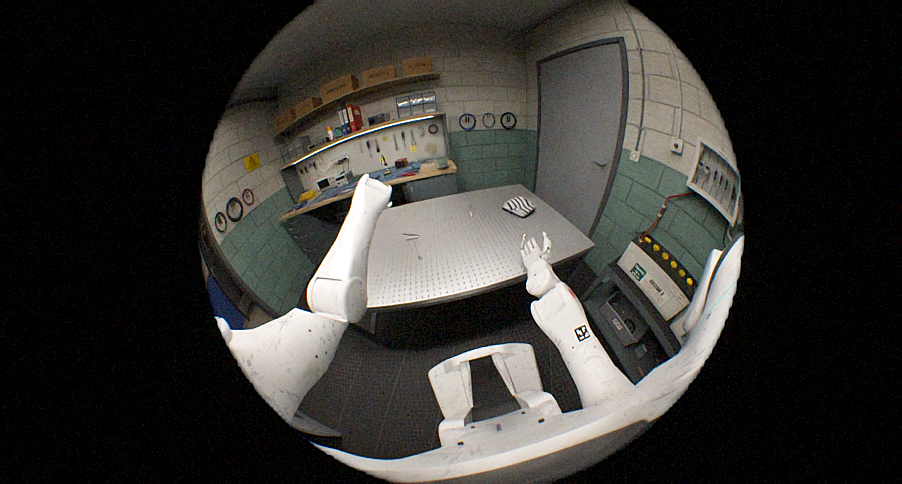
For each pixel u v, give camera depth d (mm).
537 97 1425
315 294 164
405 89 1287
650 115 431
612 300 859
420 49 1027
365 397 511
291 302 946
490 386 312
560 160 1479
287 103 747
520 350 593
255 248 620
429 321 1086
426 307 1193
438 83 1339
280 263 948
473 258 694
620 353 524
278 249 958
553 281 334
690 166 281
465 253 723
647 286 487
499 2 502
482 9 632
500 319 1070
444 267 661
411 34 870
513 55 1239
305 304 1059
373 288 570
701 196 242
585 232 1349
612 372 117
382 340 845
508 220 913
